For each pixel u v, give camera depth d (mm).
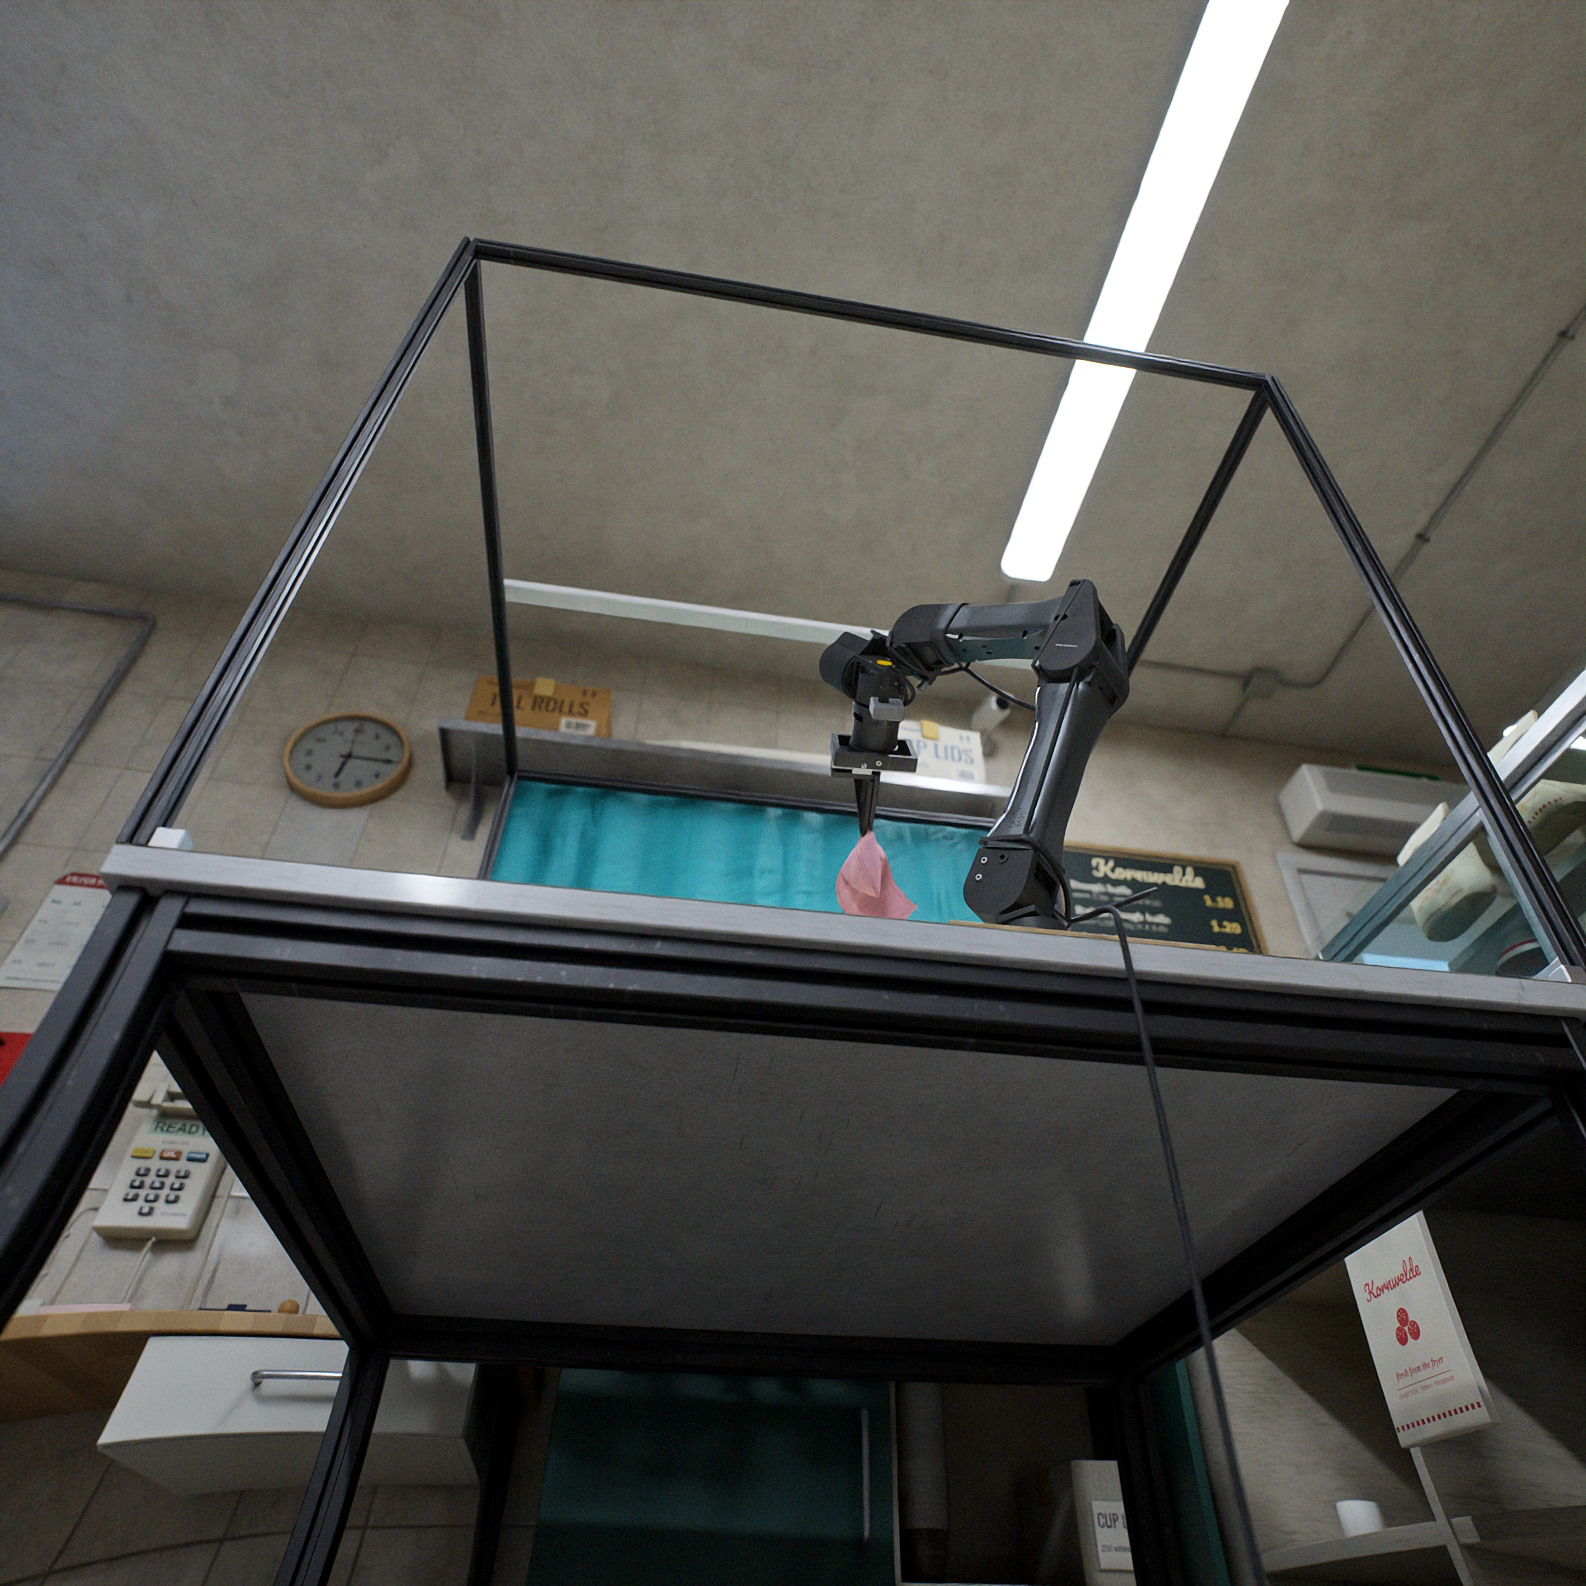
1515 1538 1166
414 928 716
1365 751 3569
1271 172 2234
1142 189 2217
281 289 2407
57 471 2754
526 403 2622
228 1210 2016
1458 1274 1439
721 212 2293
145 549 2935
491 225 2309
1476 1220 1498
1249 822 3250
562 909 734
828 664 1308
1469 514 2870
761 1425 1564
